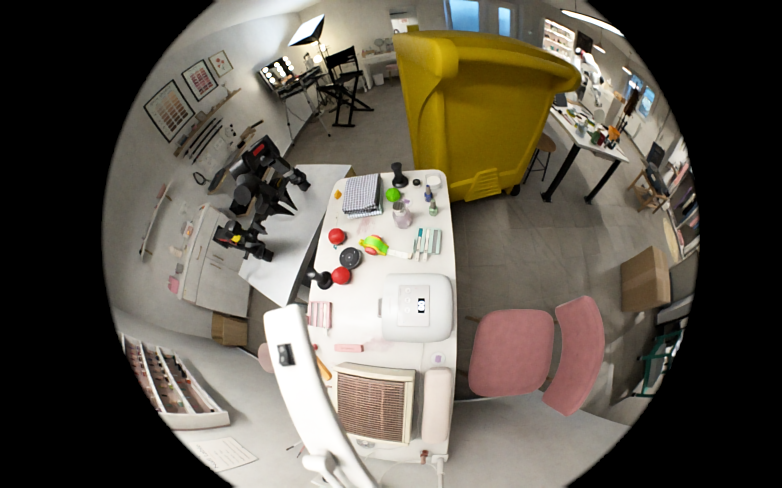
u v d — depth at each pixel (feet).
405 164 6.191
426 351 1.638
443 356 1.577
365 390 1.283
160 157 1.629
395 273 1.849
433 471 0.820
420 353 1.638
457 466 0.851
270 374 3.044
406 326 1.488
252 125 5.152
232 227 1.551
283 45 5.132
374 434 1.056
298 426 0.322
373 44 8.124
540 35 4.601
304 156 7.653
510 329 2.298
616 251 3.441
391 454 1.076
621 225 3.694
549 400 1.212
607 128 6.067
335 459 0.258
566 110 3.140
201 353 2.056
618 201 4.091
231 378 1.908
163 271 2.066
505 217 4.777
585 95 6.476
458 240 4.729
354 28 6.762
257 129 5.767
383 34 7.402
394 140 6.915
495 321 2.413
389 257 2.139
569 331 1.589
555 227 4.352
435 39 1.179
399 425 1.088
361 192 2.346
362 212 2.328
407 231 2.245
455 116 2.466
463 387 3.155
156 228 1.875
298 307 0.526
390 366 1.616
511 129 2.782
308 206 2.982
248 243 1.690
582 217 4.265
